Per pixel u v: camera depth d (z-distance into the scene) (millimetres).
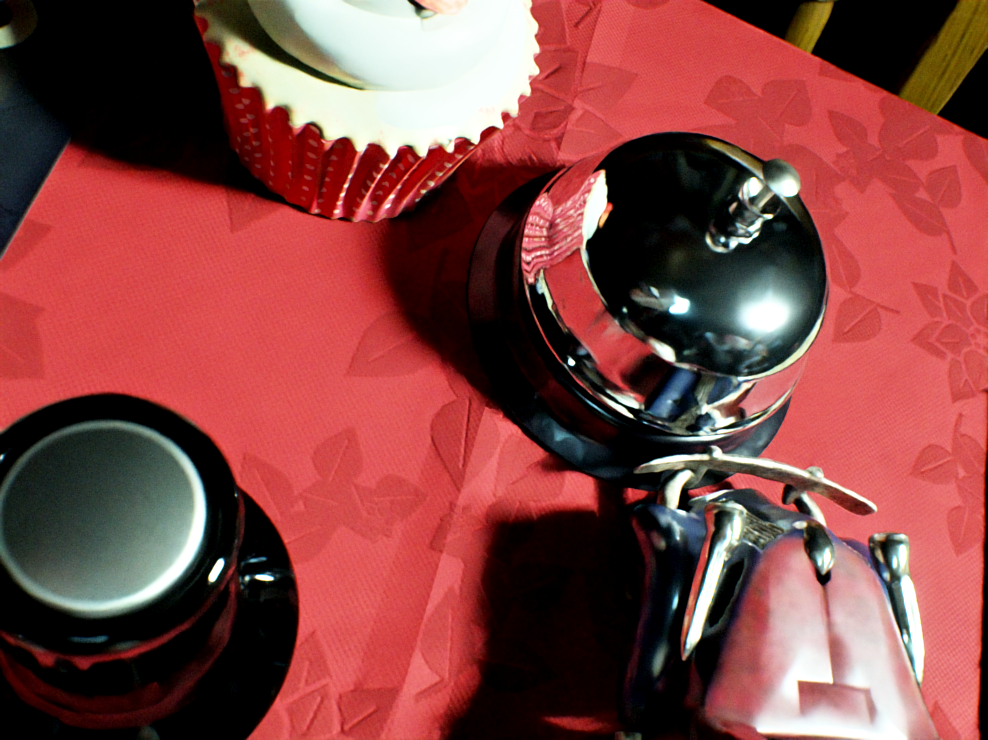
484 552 193
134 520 100
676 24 271
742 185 180
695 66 267
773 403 205
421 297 210
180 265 195
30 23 200
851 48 1081
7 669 140
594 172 194
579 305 189
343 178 191
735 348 184
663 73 262
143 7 212
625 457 207
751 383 190
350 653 177
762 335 185
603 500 206
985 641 224
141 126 204
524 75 193
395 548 187
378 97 176
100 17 206
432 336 208
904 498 233
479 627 187
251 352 193
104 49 203
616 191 188
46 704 140
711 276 182
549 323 195
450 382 205
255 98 178
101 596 97
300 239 206
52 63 198
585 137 244
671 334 182
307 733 169
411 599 184
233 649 153
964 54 430
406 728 175
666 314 181
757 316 184
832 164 270
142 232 195
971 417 250
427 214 219
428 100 178
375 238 212
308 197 204
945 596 226
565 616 193
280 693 170
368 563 184
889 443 238
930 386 250
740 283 183
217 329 192
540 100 244
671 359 183
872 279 258
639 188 187
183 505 103
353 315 203
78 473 100
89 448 102
